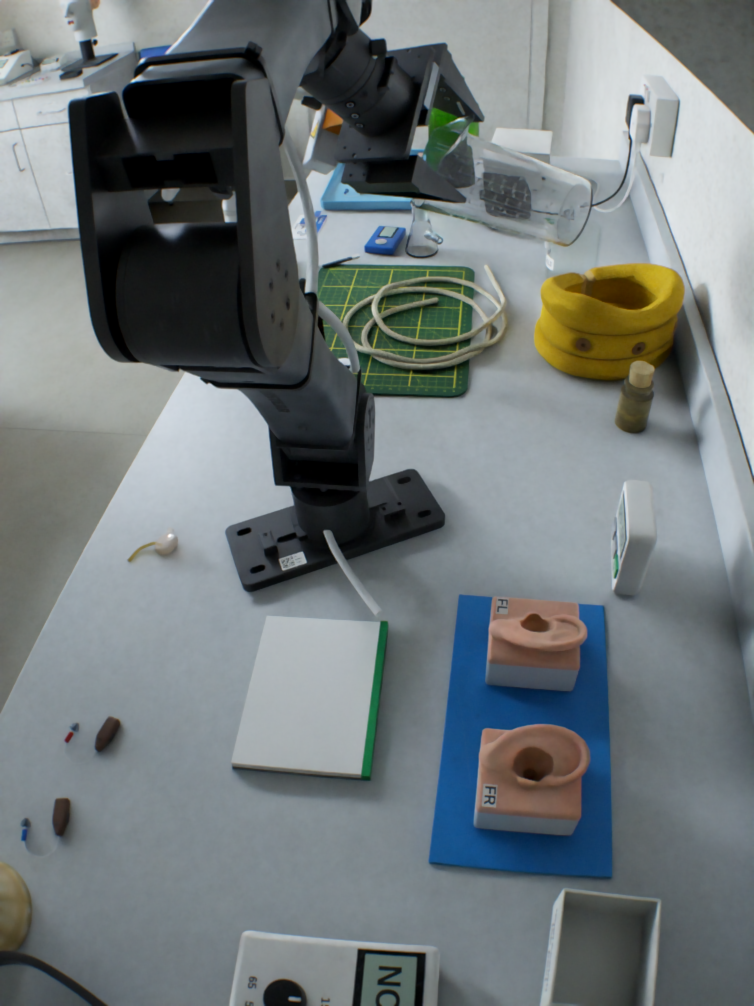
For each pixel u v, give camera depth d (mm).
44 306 2788
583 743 432
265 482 693
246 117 249
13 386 2387
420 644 557
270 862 439
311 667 535
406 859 439
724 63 423
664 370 800
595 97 1810
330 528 596
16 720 514
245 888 427
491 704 514
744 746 479
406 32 2779
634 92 1217
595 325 733
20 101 2675
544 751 435
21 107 2696
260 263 281
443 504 663
